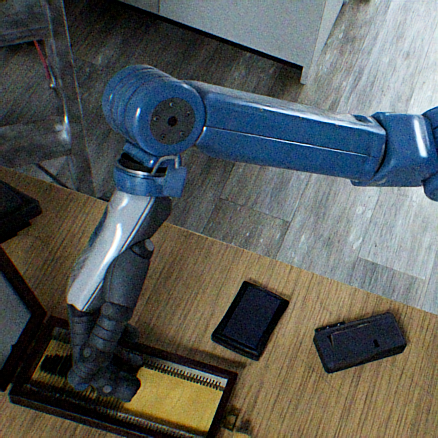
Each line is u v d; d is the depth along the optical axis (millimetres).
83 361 911
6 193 1046
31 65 2251
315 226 2190
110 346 917
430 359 1197
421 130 1135
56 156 1792
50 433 1023
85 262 919
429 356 1199
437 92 2548
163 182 855
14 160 1752
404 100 2499
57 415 1030
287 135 994
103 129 2196
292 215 2192
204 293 1169
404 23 2675
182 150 909
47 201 1188
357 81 2496
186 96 889
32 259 1137
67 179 2093
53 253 1148
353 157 1070
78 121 1770
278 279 1208
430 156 1129
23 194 1067
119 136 2196
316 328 1162
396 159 1096
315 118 1015
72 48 1716
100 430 1039
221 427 1064
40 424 1026
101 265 908
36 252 1143
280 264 1222
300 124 1000
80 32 2349
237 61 2427
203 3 2272
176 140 899
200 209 2136
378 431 1122
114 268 906
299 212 2202
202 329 1140
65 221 1178
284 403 1112
